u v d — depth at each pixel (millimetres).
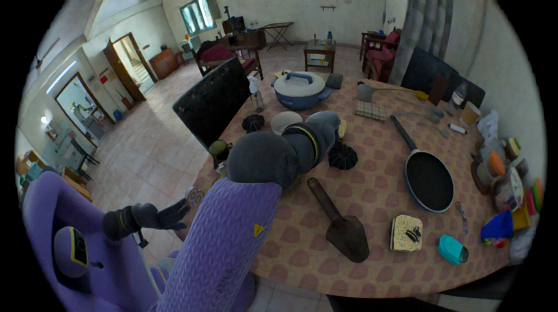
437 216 261
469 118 363
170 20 3170
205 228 99
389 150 407
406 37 728
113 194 1348
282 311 655
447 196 275
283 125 512
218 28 3450
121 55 3191
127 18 1788
